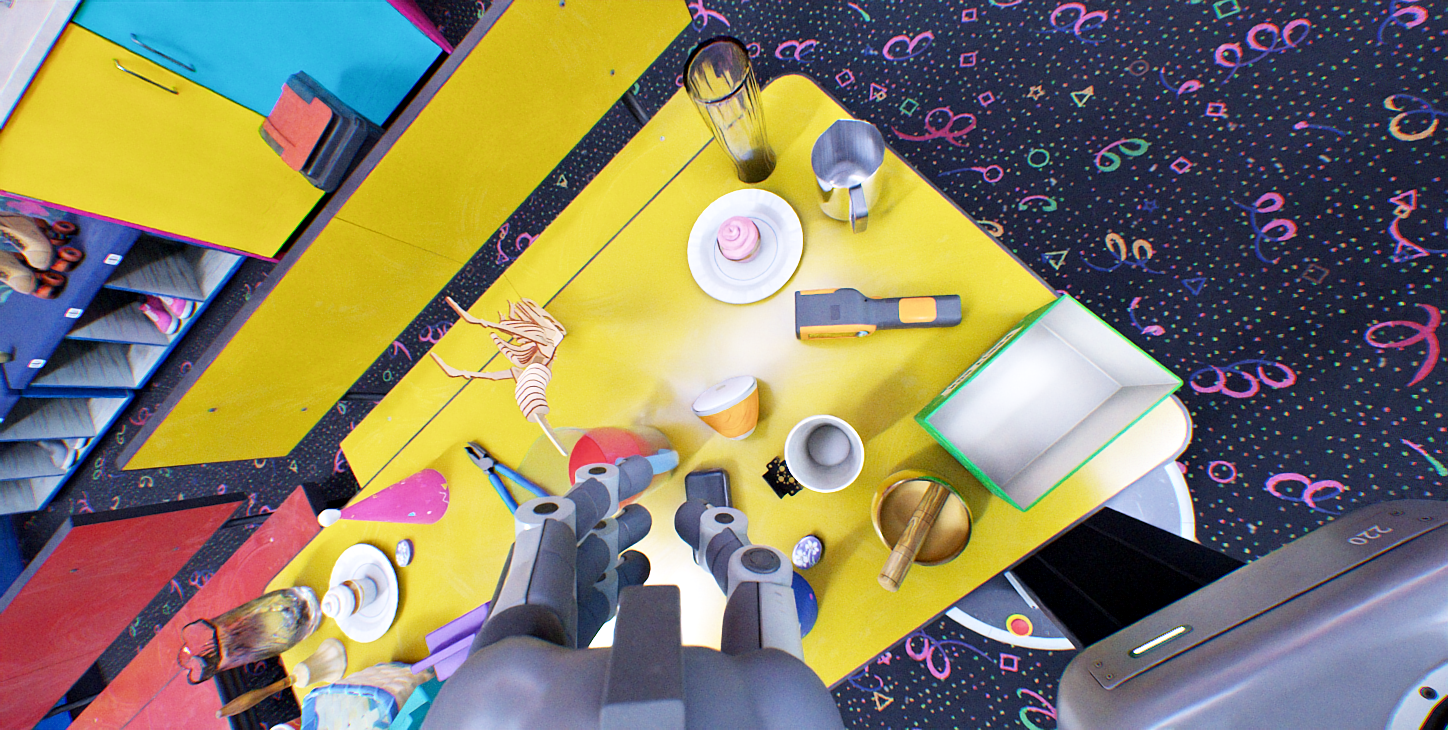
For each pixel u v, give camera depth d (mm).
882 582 489
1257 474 1039
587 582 194
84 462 2431
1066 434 527
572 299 755
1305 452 1018
